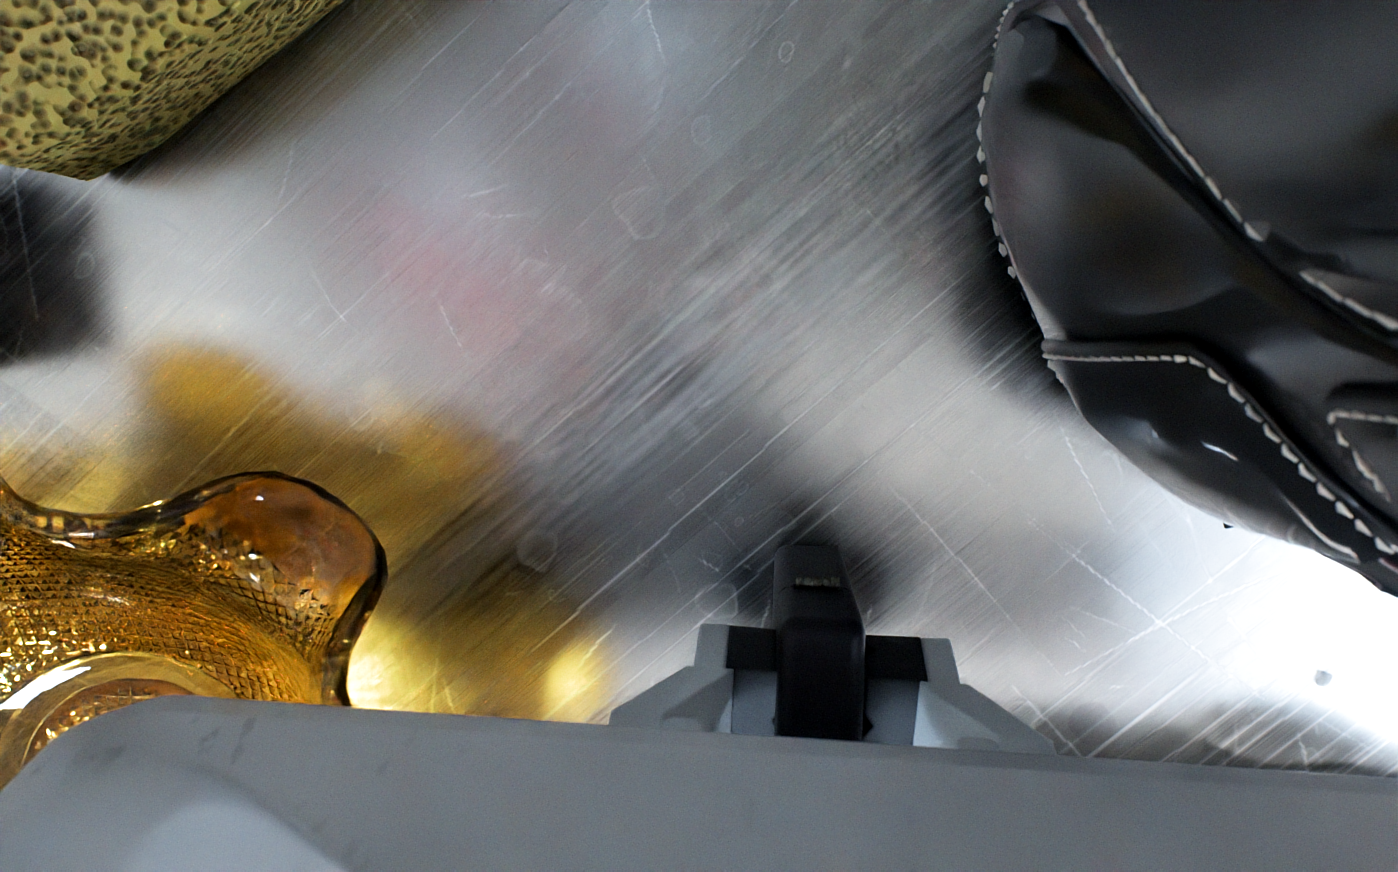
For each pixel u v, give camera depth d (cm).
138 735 16.6
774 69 23.7
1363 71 10.0
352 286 24.6
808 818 15.7
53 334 25.0
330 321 24.8
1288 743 25.3
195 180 24.4
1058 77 16.4
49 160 21.7
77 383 25.1
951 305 24.2
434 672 25.7
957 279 24.2
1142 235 15.1
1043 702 25.3
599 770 16.4
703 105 23.9
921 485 24.8
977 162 23.8
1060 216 16.9
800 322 24.4
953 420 24.6
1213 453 15.8
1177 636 25.0
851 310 24.3
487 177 24.2
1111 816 15.9
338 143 24.2
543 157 24.1
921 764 16.8
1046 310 19.0
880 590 25.1
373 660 25.7
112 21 19.7
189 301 24.8
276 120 24.2
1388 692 25.0
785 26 23.6
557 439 24.9
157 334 24.9
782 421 24.7
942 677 20.6
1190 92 13.2
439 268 24.5
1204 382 15.2
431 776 16.2
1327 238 11.4
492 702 25.8
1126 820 15.9
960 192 23.9
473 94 24.0
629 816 15.6
